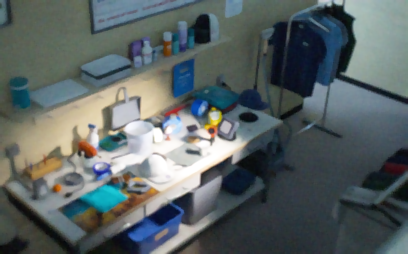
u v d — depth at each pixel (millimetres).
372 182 2846
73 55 3745
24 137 3706
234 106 4665
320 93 6815
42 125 3778
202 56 4752
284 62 4971
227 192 4710
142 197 3611
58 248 3315
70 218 3400
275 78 5283
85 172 3835
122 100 4248
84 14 3684
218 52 4894
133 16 3995
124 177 3739
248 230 4604
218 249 4399
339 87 6974
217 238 4510
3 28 3293
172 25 4337
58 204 3527
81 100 3920
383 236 2775
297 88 5148
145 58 3991
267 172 4757
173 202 4357
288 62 5116
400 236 1650
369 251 2872
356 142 5850
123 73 3860
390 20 6397
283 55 5131
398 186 2583
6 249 3268
